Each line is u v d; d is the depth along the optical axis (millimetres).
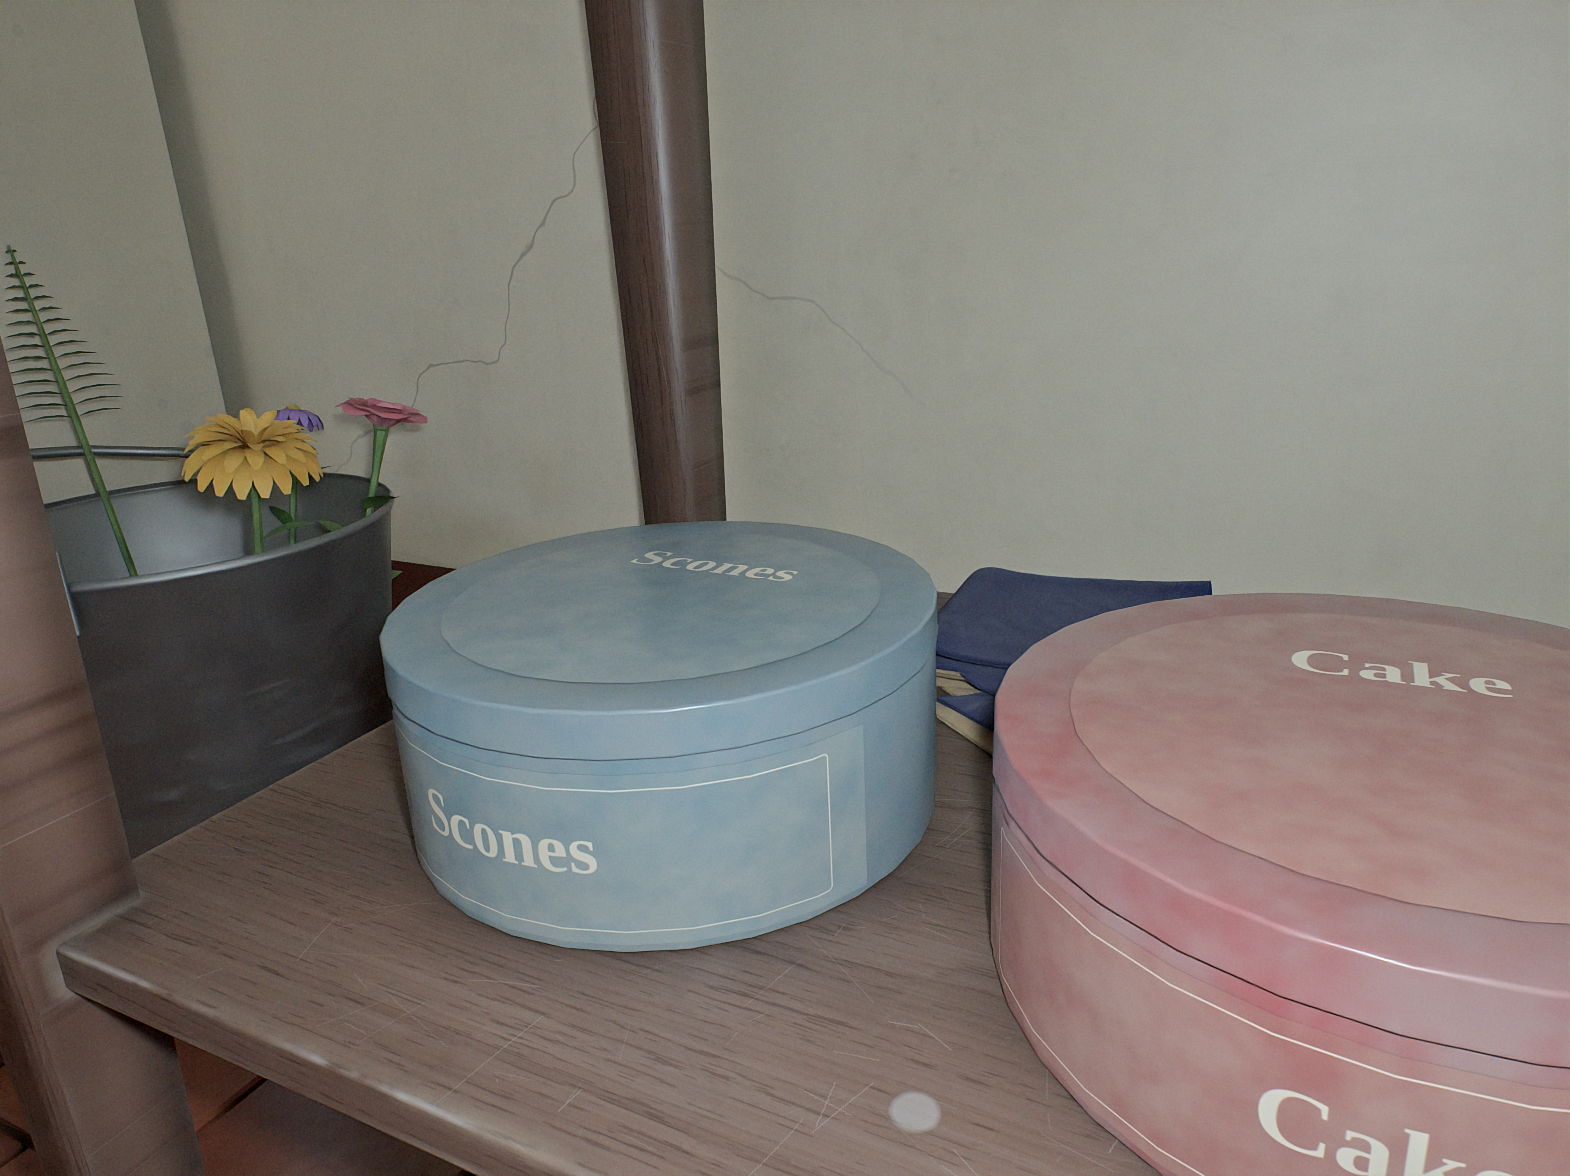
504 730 327
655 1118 282
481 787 340
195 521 839
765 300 735
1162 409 638
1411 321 568
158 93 942
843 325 714
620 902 338
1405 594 608
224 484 571
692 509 693
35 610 345
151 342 917
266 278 951
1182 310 616
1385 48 538
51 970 364
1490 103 526
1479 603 593
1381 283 569
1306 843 246
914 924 353
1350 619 374
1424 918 220
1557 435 554
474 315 856
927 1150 268
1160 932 240
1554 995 199
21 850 350
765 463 774
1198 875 236
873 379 716
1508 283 544
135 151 891
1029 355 664
